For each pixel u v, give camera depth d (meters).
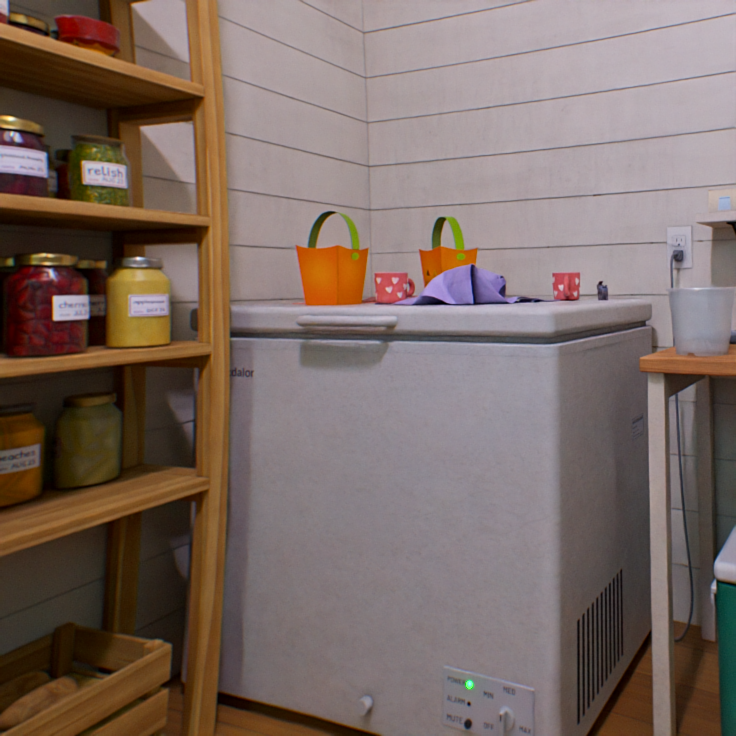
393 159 2.089
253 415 1.430
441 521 1.236
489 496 1.194
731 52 1.651
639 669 1.512
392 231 2.093
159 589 1.550
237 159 1.715
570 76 1.835
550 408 1.148
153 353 1.233
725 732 1.276
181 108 1.358
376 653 1.293
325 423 1.352
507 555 1.178
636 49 1.754
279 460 1.400
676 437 1.711
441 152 2.015
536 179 1.881
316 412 1.361
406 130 2.068
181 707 1.474
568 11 1.836
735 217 1.476
